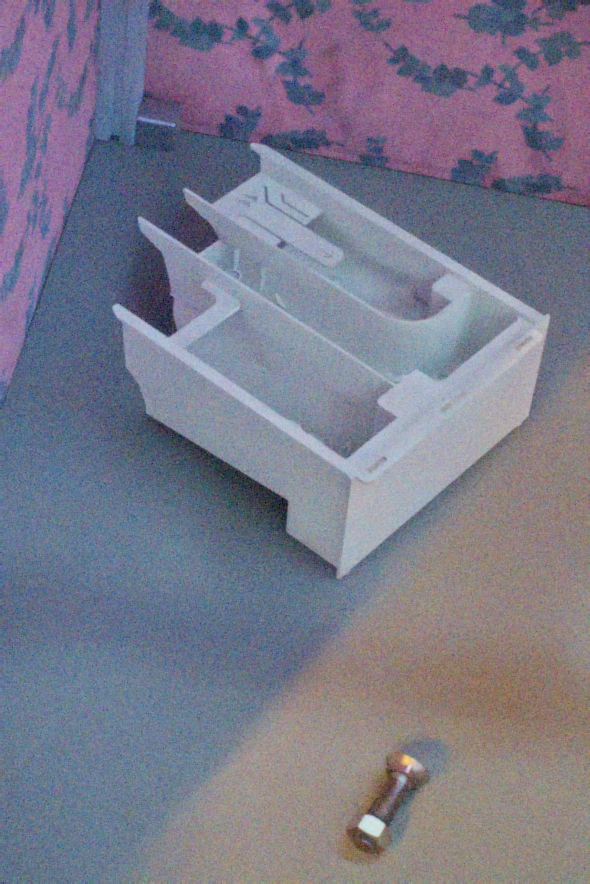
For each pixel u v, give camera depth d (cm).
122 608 117.5
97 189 140.5
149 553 120.4
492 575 122.2
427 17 134.4
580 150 141.3
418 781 110.4
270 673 115.7
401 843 109.5
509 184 144.8
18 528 120.5
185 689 114.4
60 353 130.0
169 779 110.4
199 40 139.0
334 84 140.2
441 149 143.2
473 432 124.1
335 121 142.8
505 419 127.3
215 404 120.0
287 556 121.4
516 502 126.2
